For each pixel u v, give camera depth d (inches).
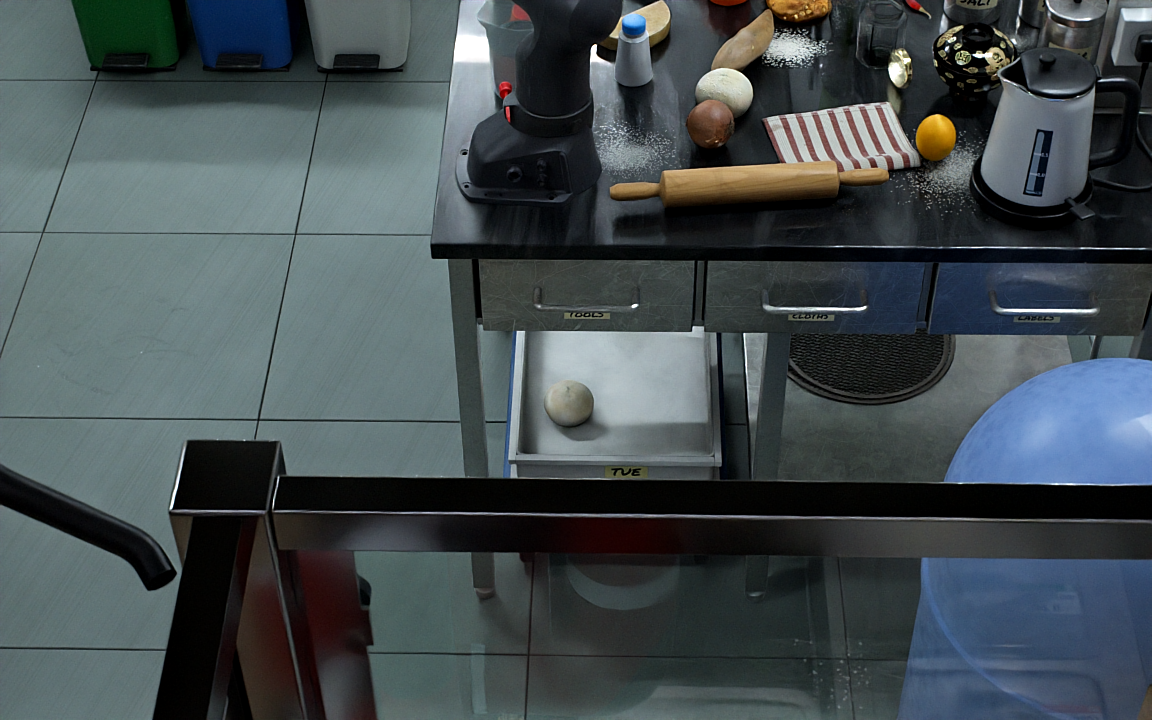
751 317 111.99
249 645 38.36
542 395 134.58
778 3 123.24
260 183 166.56
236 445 36.67
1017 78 107.45
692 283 110.19
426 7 185.86
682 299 111.11
